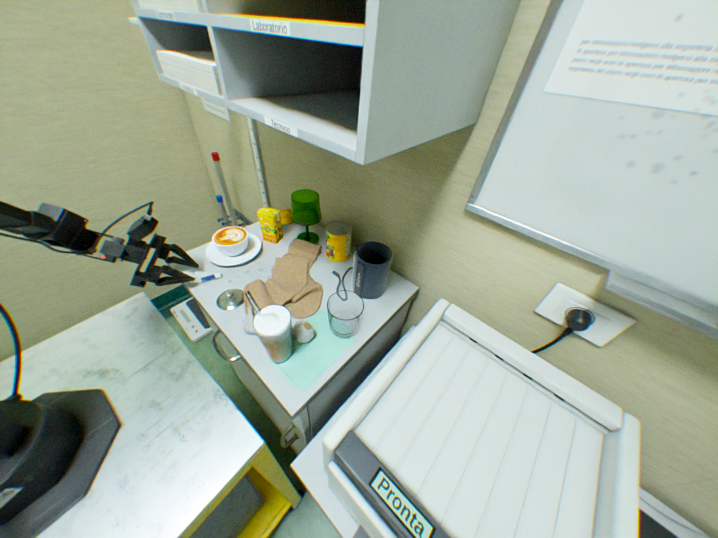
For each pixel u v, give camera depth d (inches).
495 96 16.28
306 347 21.97
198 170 55.45
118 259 52.52
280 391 19.28
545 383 18.24
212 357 56.58
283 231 34.12
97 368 18.72
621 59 12.06
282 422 32.67
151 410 16.99
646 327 16.61
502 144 16.87
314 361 21.10
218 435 16.24
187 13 13.85
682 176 12.48
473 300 24.82
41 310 47.35
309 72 18.11
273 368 20.53
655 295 14.62
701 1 10.12
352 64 20.46
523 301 21.43
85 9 34.91
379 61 8.45
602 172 14.30
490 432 16.71
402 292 27.57
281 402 18.73
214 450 15.67
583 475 15.36
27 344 48.29
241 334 22.54
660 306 13.66
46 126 37.35
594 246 16.11
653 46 11.32
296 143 31.75
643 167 13.20
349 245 29.63
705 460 17.89
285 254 29.93
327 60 18.68
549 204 16.67
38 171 38.88
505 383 19.19
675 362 16.44
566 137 14.63
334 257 29.86
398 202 25.39
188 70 16.94
